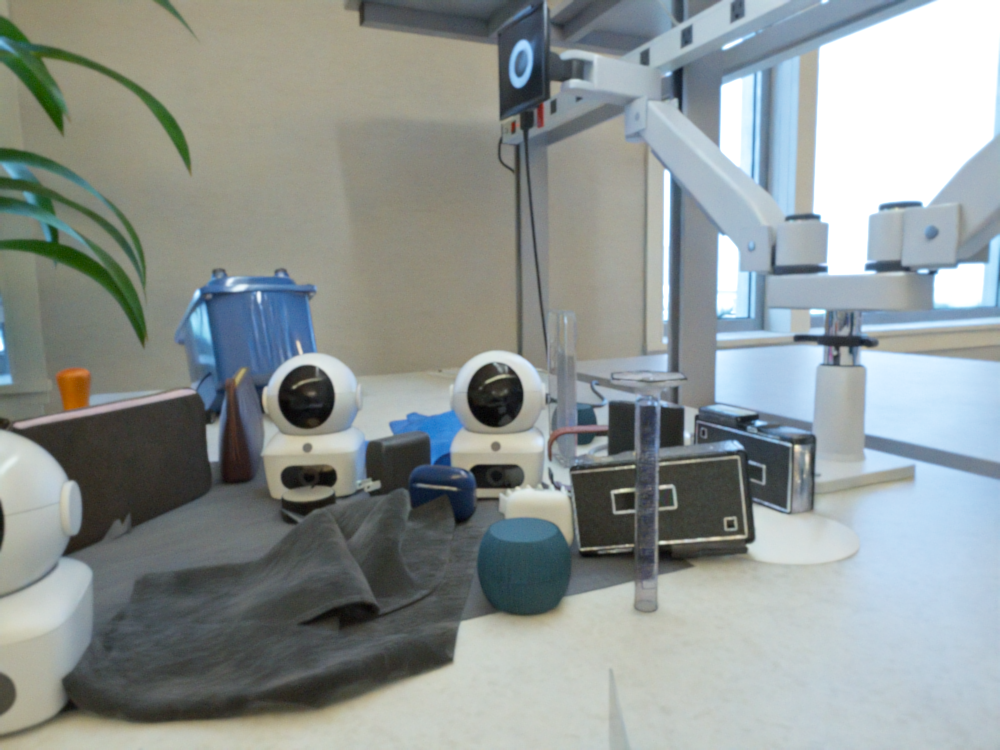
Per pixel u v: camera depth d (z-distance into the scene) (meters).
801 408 1.032
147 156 1.526
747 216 0.764
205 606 0.406
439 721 0.303
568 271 1.996
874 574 0.445
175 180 1.554
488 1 1.386
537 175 1.567
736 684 0.326
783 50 0.951
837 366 0.674
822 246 0.699
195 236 1.583
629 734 0.291
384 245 1.766
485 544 0.403
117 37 1.479
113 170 1.502
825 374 0.678
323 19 1.647
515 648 0.362
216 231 1.600
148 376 1.574
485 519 0.562
